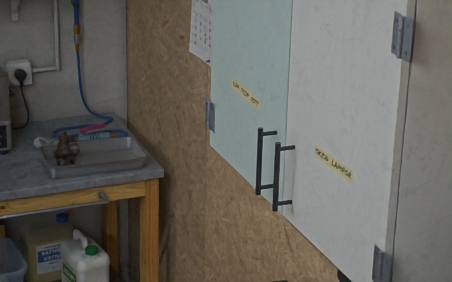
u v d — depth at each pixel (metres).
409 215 1.891
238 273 3.354
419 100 1.809
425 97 1.812
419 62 1.781
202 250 3.628
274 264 3.089
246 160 2.418
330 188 2.058
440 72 1.805
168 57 3.693
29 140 3.899
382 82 1.832
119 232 4.393
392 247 1.903
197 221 3.636
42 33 3.966
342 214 2.027
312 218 2.147
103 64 4.102
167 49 3.692
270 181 2.312
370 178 1.912
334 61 1.979
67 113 4.117
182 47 3.554
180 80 3.613
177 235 3.847
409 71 1.786
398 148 1.830
